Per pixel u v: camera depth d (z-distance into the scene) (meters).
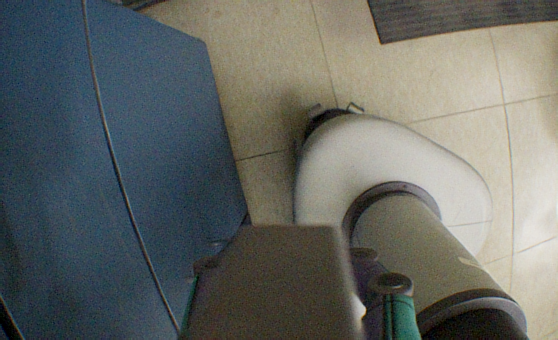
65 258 0.212
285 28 0.783
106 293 0.249
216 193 0.604
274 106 0.825
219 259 0.100
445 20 0.740
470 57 0.760
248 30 0.790
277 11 0.775
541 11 0.699
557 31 0.710
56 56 0.236
